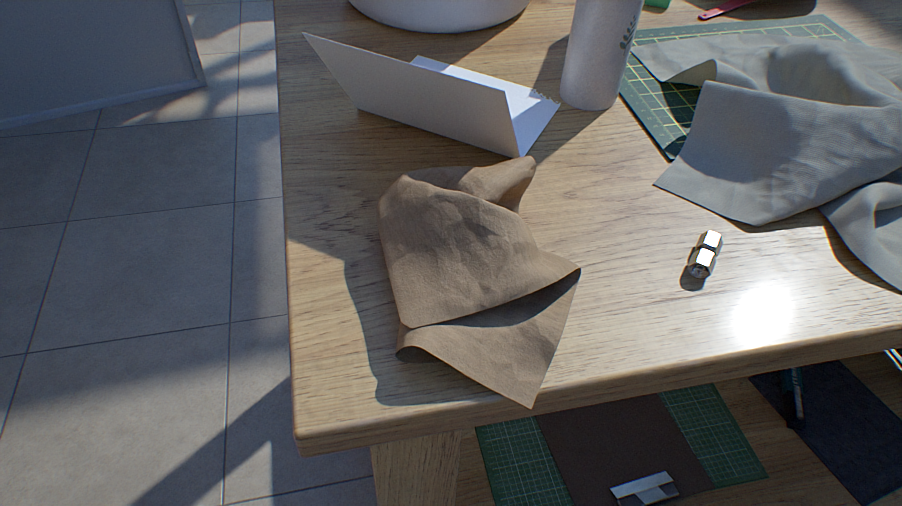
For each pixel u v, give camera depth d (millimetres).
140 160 1911
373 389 352
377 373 360
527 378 356
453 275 367
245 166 1906
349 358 366
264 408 1331
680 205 472
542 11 699
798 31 675
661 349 378
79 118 2056
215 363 1407
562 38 655
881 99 474
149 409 1322
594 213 463
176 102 2140
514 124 538
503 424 1045
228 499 1194
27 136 1978
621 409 1068
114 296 1534
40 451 1252
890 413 1082
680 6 718
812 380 1124
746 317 397
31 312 1493
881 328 395
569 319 392
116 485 1207
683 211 467
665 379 377
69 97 2047
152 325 1476
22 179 1832
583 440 1026
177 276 1586
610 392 373
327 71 595
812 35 669
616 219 459
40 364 1393
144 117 2071
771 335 388
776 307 404
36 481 1209
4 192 1790
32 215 1727
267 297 1546
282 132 523
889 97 474
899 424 1068
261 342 1451
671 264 428
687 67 611
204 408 1327
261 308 1521
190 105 2130
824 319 398
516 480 978
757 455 1024
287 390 1363
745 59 623
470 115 454
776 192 461
